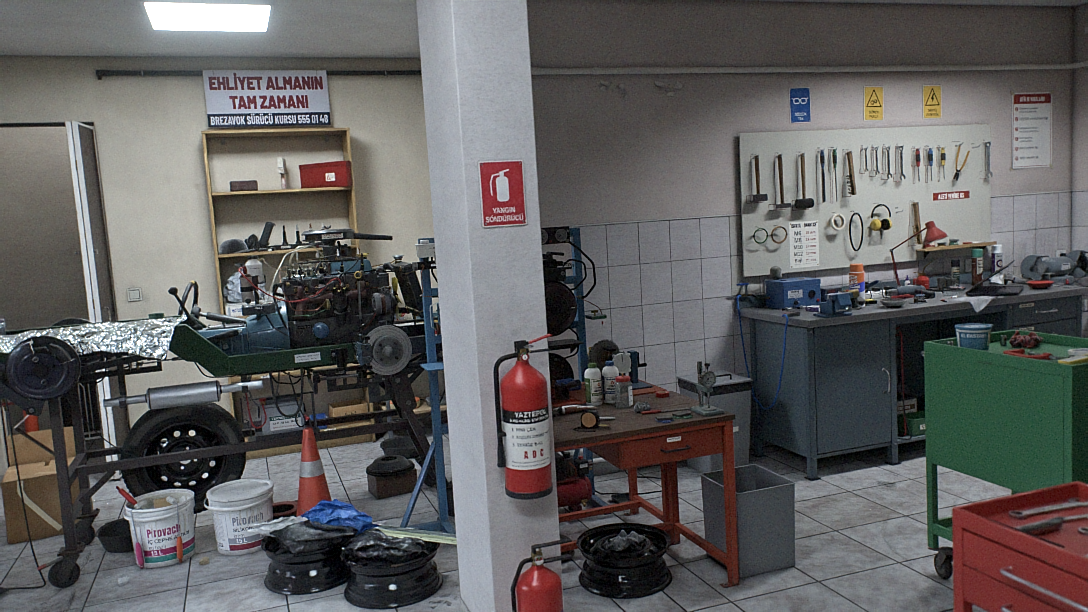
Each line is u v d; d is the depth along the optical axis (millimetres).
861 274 4910
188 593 3737
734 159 5130
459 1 2689
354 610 3469
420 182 6313
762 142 5147
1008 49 5757
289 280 4281
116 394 5594
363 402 6174
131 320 4343
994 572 1976
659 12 4888
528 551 2922
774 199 5208
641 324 5012
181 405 4018
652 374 5064
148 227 5730
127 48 5365
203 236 5848
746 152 5115
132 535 4066
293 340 4251
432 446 4246
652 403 3671
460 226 2837
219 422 4352
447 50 2779
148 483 4276
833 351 4677
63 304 6624
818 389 4665
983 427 3114
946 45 5584
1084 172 5947
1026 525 1967
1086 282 6008
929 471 3382
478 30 2717
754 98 5141
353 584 3545
